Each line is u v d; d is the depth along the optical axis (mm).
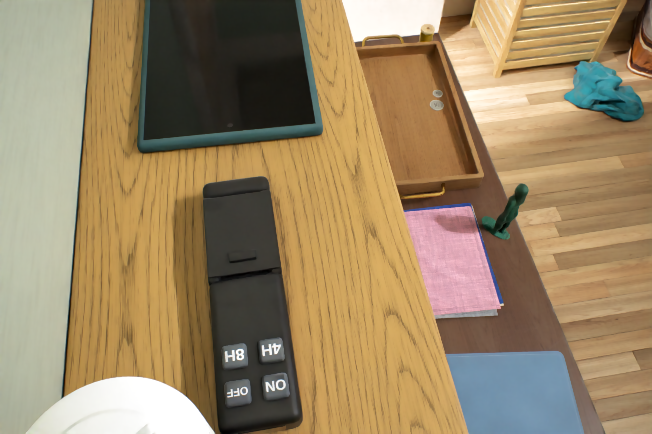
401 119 994
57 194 342
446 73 1022
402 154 951
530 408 731
